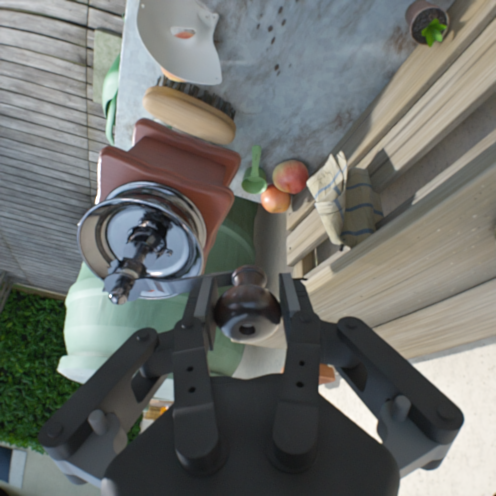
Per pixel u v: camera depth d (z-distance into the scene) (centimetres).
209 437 7.7
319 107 59.9
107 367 11.0
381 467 7.3
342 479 7.1
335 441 8.1
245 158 72.7
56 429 8.4
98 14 117.4
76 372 66.0
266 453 7.9
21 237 285.5
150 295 26.2
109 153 22.8
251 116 62.7
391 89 52.2
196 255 23.7
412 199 41.8
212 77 45.3
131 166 23.3
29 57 132.7
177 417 8.2
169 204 23.3
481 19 35.0
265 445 8.2
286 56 51.6
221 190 24.9
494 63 32.5
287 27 47.4
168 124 61.0
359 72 53.0
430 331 38.6
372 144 55.6
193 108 53.2
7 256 325.7
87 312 69.4
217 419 9.0
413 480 37.3
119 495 6.9
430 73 43.4
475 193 21.3
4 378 366.4
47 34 123.5
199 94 59.0
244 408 9.3
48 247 299.3
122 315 67.0
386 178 48.4
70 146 183.1
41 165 199.8
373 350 11.1
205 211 25.4
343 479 7.1
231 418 9.0
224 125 55.9
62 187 217.4
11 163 197.0
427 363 41.7
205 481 7.3
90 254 24.0
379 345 11.3
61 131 173.6
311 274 63.1
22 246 301.8
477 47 35.3
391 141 49.2
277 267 102.4
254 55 51.8
